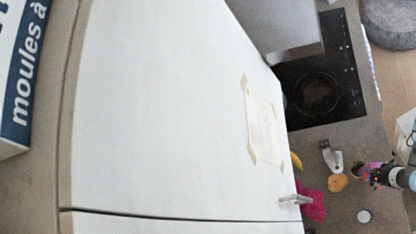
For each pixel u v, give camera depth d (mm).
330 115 1489
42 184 159
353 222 1340
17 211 149
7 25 151
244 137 566
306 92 1523
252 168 570
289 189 792
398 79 2544
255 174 578
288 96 1515
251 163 571
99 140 206
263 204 578
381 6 2429
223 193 424
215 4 531
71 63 195
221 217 397
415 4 2440
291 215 747
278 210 658
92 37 213
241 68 626
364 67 1575
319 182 1392
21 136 157
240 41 648
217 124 461
